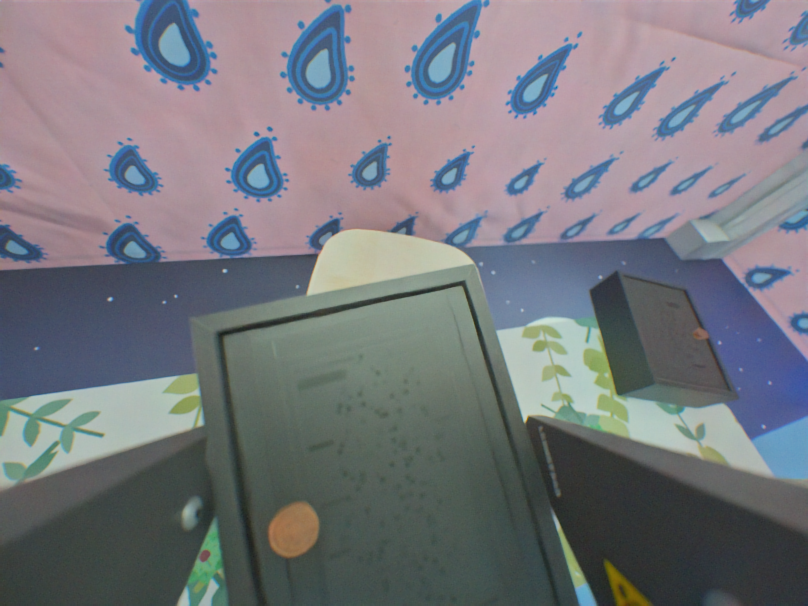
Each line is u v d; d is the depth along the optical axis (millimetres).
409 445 80
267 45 136
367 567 72
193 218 207
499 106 187
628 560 56
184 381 195
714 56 189
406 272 201
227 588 65
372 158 199
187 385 194
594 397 252
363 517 74
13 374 178
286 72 147
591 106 202
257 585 68
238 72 142
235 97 151
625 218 334
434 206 251
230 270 242
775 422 281
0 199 166
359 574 71
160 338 206
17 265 206
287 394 77
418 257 210
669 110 219
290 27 133
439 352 88
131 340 201
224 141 168
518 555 79
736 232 355
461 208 260
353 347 83
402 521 75
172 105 147
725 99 221
